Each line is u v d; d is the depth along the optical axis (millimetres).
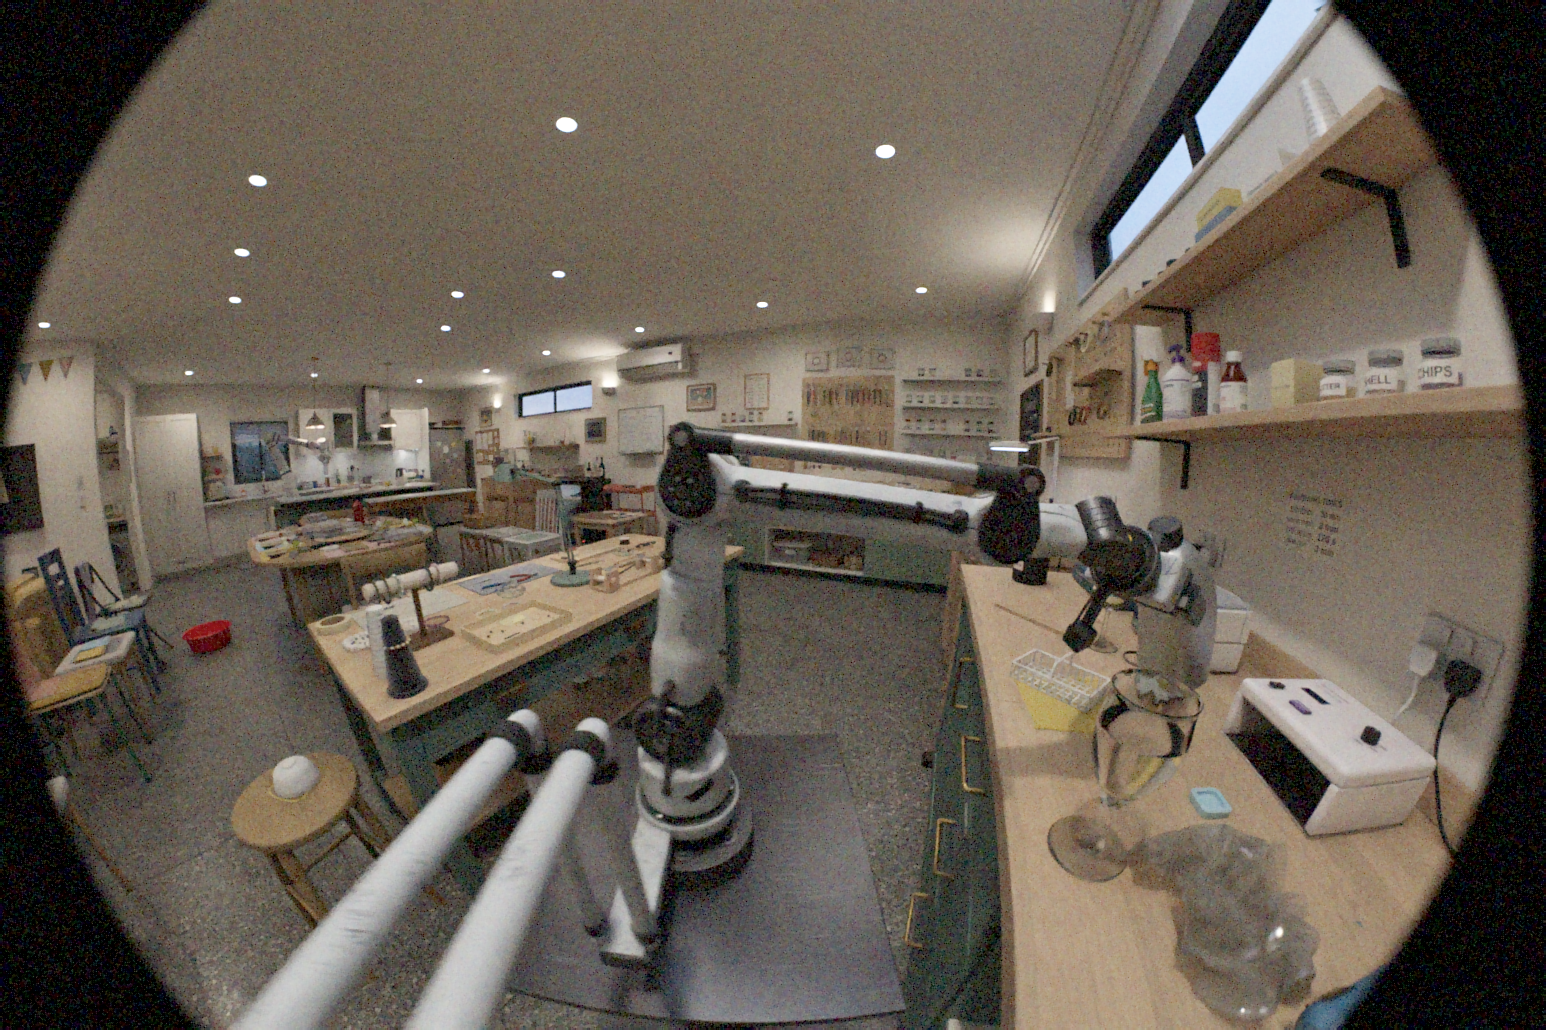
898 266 2473
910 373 3654
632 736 632
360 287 1984
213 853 462
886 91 994
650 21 708
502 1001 498
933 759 1307
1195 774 297
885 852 1031
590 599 1228
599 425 5253
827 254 2376
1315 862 132
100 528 1058
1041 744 412
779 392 4205
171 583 2177
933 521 287
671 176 1536
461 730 711
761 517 326
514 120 1017
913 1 619
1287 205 256
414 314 2708
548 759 200
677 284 2879
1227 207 378
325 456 3540
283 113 539
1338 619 297
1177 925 155
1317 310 314
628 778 532
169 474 2409
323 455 3513
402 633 630
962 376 3455
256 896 441
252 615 2030
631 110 1086
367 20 408
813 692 1986
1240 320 516
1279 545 446
